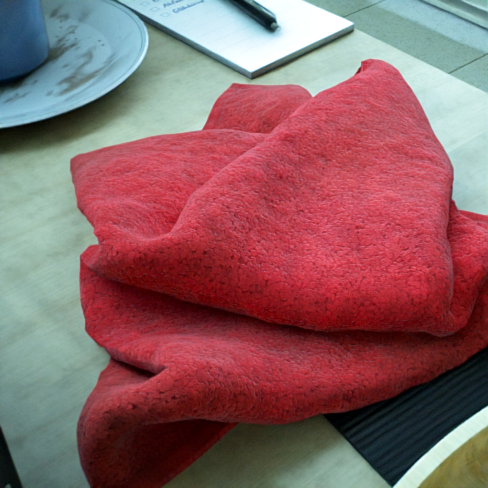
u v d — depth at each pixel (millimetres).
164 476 327
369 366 357
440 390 362
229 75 581
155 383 312
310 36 613
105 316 376
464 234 395
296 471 334
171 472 328
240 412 323
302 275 365
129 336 363
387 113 464
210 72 584
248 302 358
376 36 2230
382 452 337
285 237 381
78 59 583
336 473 333
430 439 342
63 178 487
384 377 354
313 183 415
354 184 415
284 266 367
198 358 324
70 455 339
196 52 607
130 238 357
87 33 614
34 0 545
